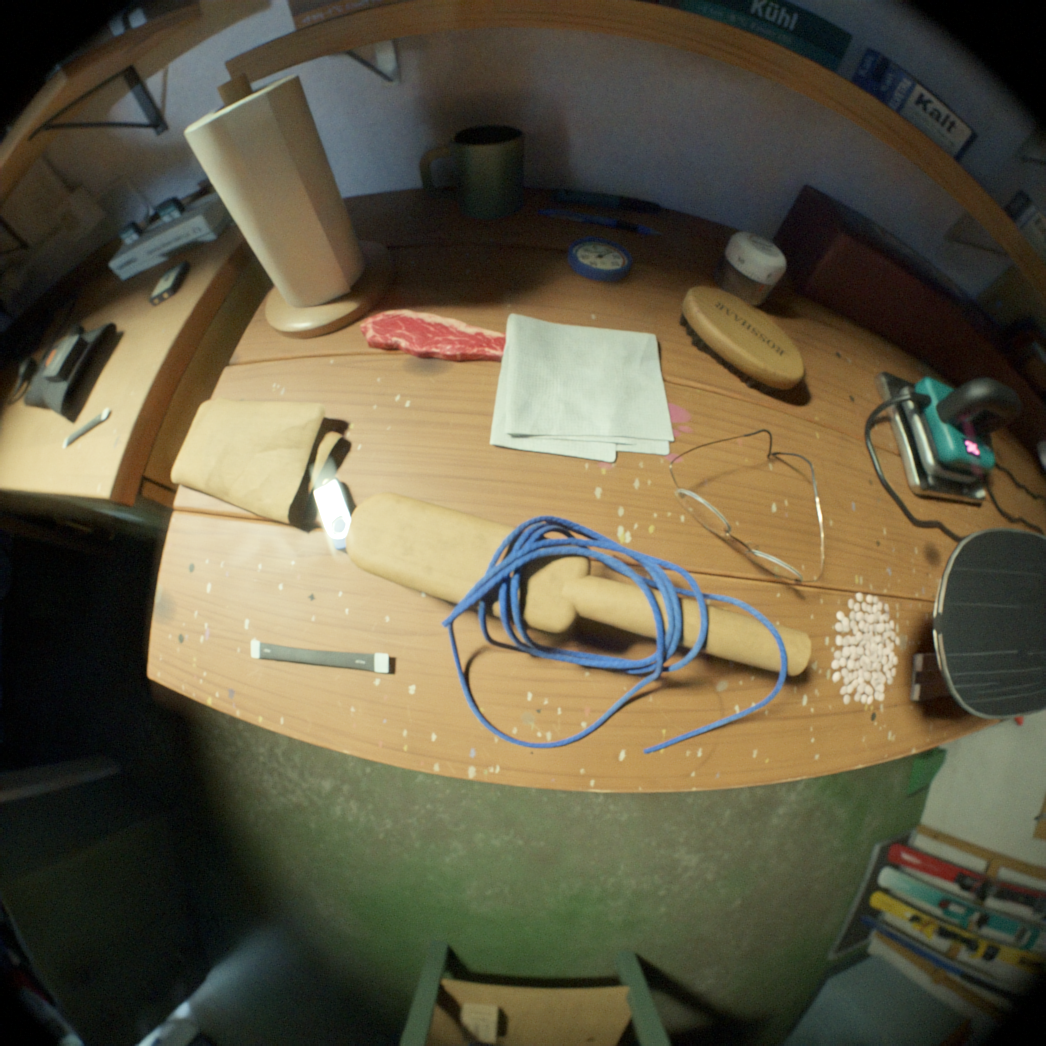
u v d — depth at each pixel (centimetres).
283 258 21.0
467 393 26.8
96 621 103.9
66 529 90.7
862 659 22.7
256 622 23.4
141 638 103.8
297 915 84.7
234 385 27.3
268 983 72.8
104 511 37.2
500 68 17.8
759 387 27.3
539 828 96.0
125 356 24.4
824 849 90.4
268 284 35.4
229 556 24.3
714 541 24.8
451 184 33.8
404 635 23.4
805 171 21.5
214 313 28.5
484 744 22.2
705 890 89.8
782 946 80.3
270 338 28.4
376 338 26.8
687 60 13.7
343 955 81.5
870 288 24.9
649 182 30.5
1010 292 15.4
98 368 23.9
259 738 99.1
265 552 24.4
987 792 58.9
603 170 30.1
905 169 13.5
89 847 44.3
